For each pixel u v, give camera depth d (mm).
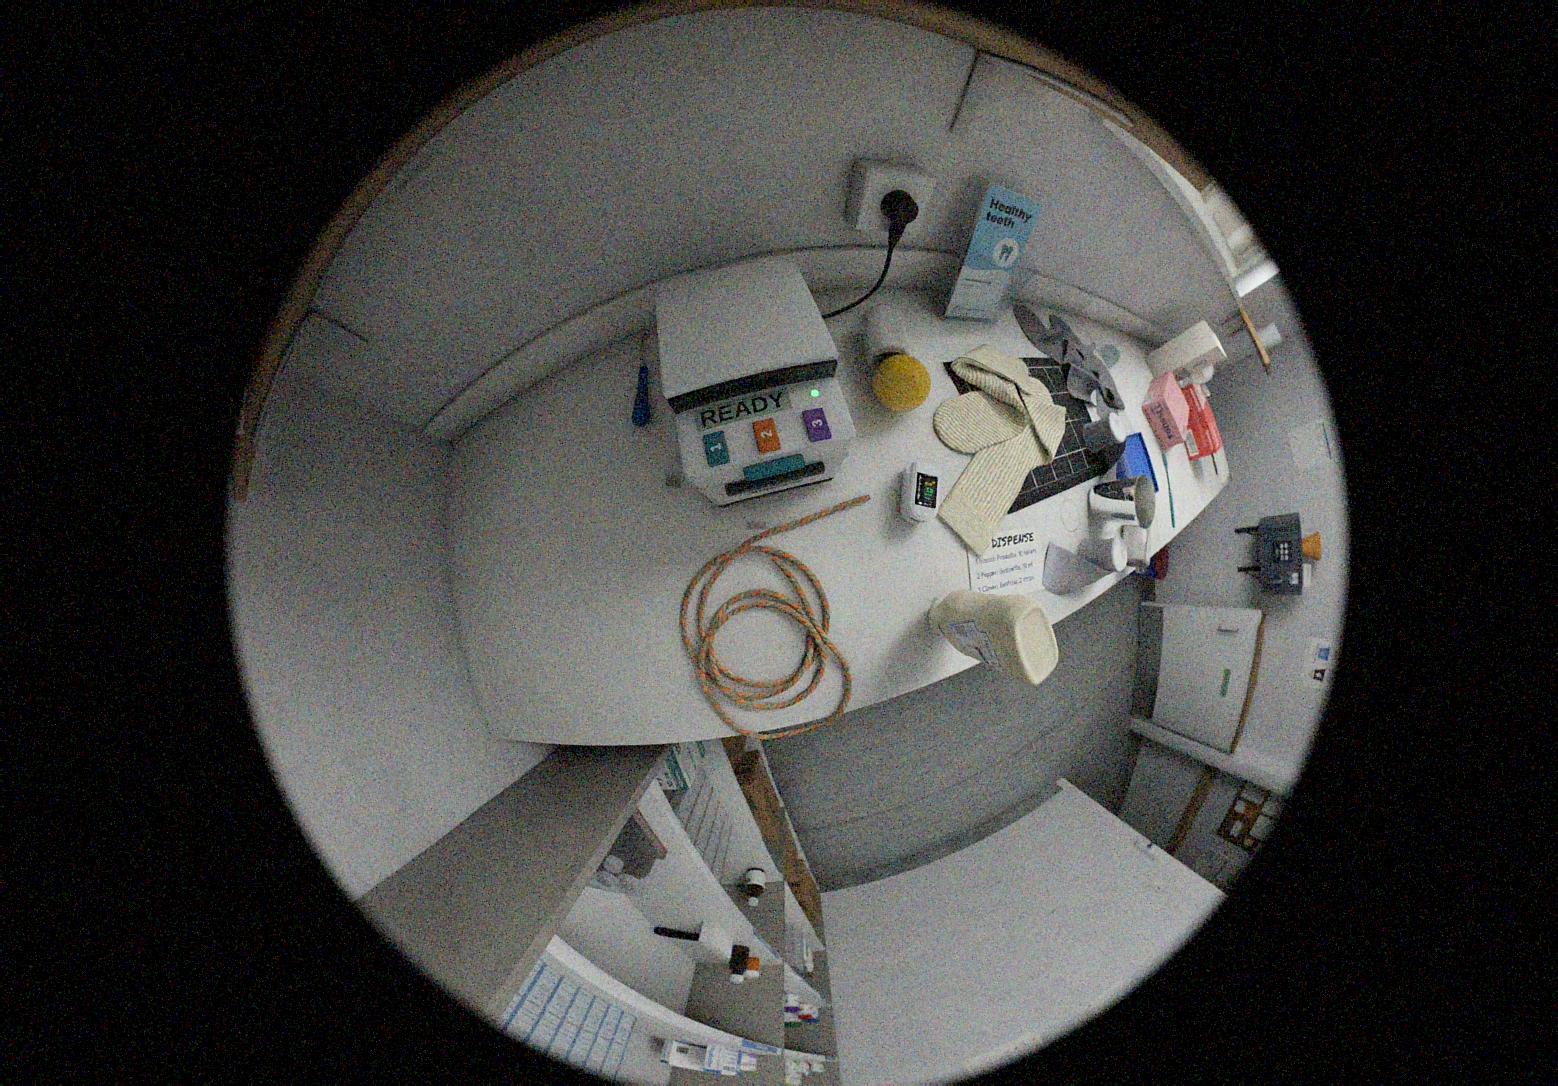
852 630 300
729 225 209
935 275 301
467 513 308
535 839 171
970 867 867
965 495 304
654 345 321
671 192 149
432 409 237
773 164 140
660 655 298
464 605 299
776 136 107
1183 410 255
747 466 200
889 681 296
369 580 148
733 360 178
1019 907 469
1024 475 304
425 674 211
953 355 322
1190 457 314
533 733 288
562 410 316
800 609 295
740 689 296
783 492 309
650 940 262
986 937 397
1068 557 289
